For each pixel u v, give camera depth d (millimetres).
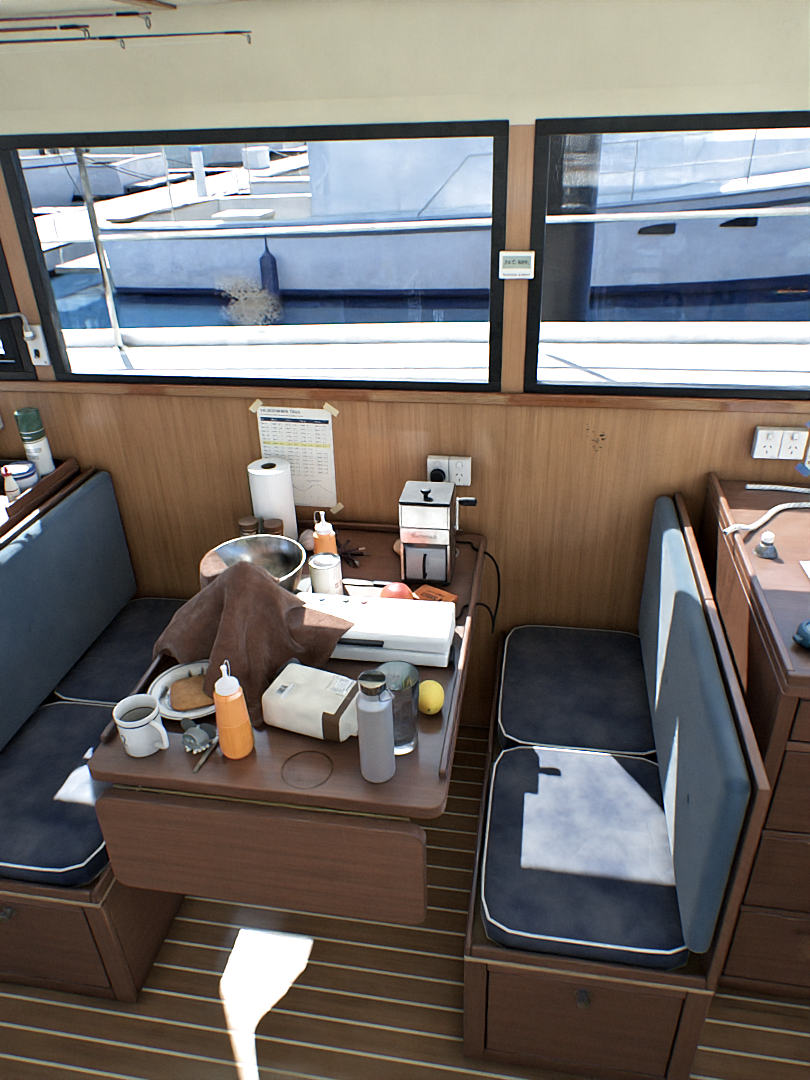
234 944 1932
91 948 1725
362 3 1581
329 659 1726
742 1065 1657
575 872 1578
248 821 1402
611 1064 1609
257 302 1998
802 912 1596
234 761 1466
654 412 1966
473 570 2031
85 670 2196
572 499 2121
